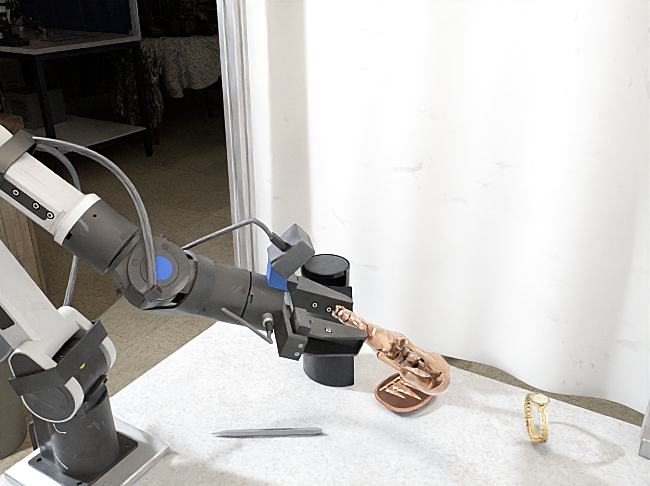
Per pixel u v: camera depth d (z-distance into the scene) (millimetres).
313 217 966
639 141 697
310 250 600
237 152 933
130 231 580
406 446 759
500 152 781
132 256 568
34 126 4592
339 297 695
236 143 928
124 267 573
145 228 566
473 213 829
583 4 664
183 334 2500
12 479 695
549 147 741
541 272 801
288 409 821
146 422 796
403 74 794
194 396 844
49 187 570
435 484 704
